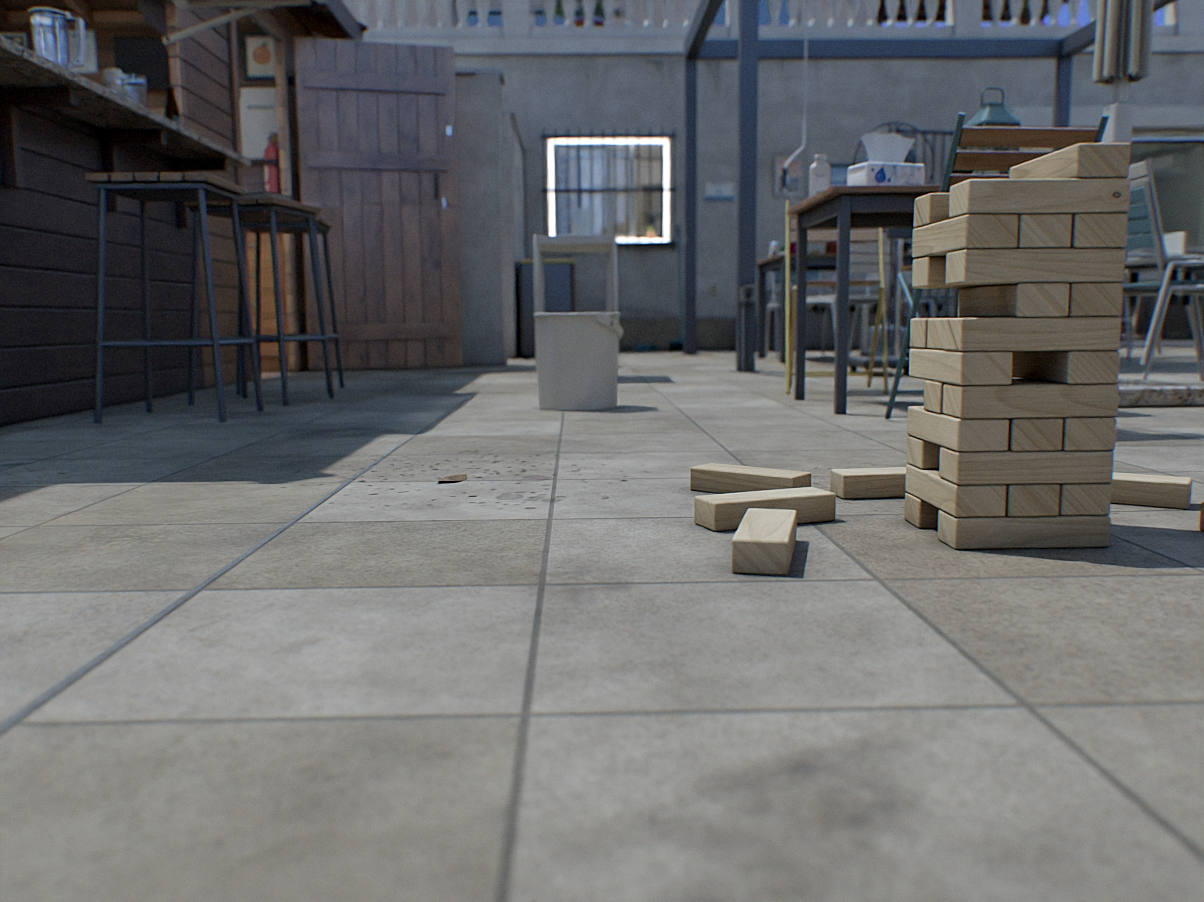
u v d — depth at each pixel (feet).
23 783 2.270
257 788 2.234
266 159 20.995
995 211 4.271
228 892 1.827
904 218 12.496
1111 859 1.909
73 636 3.340
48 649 3.208
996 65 33.026
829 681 2.860
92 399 12.269
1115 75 11.435
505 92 32.767
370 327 21.403
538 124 32.918
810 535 4.789
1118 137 11.554
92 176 9.934
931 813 2.093
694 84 28.184
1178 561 4.216
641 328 33.806
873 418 10.346
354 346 21.426
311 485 6.406
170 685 2.878
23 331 10.753
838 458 7.414
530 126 32.920
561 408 11.542
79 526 5.168
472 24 42.404
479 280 22.941
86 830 2.056
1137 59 11.294
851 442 8.363
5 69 9.572
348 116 20.847
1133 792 2.177
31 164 10.952
